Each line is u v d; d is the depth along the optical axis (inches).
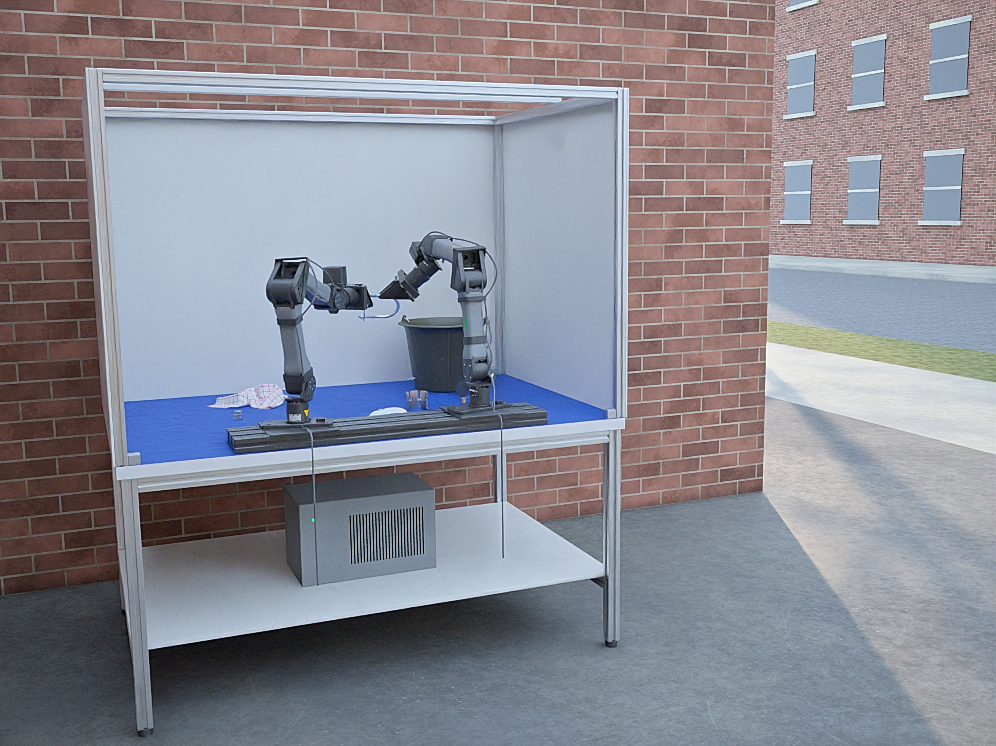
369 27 155.73
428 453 114.49
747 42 181.43
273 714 110.86
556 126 134.45
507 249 152.37
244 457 106.08
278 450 107.77
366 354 148.82
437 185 149.50
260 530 159.45
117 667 122.88
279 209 141.45
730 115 182.05
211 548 137.62
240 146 138.41
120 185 133.41
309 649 127.28
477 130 150.69
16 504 145.52
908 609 137.57
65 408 146.34
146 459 104.51
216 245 138.92
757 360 191.22
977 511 181.22
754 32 181.71
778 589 145.35
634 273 178.81
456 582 123.87
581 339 131.91
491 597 143.68
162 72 98.28
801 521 176.70
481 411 117.51
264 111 137.84
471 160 150.95
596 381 128.84
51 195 142.05
